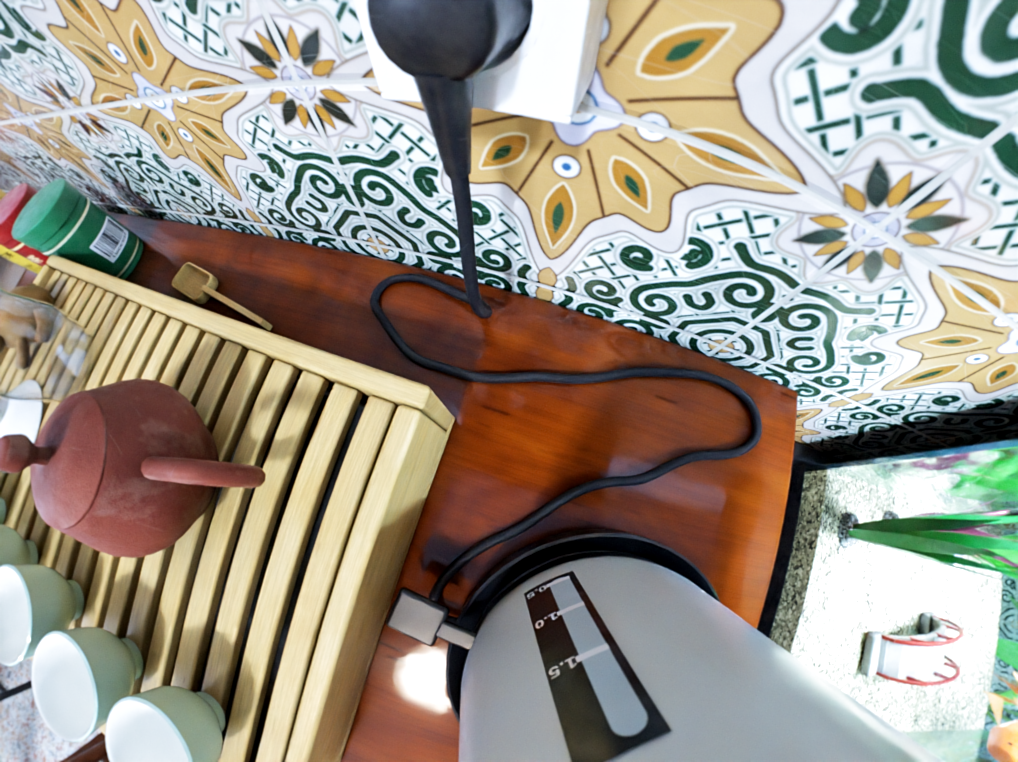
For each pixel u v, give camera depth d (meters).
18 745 0.573
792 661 0.074
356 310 0.253
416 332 0.249
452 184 0.106
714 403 0.239
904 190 0.082
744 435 0.232
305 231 0.263
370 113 0.136
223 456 0.152
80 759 0.407
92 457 0.083
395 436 0.151
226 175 0.202
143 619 0.122
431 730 0.172
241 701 0.115
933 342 0.135
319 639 0.124
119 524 0.090
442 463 0.224
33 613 0.087
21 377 0.159
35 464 0.072
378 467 0.147
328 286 0.260
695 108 0.096
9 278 0.272
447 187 0.178
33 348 0.166
